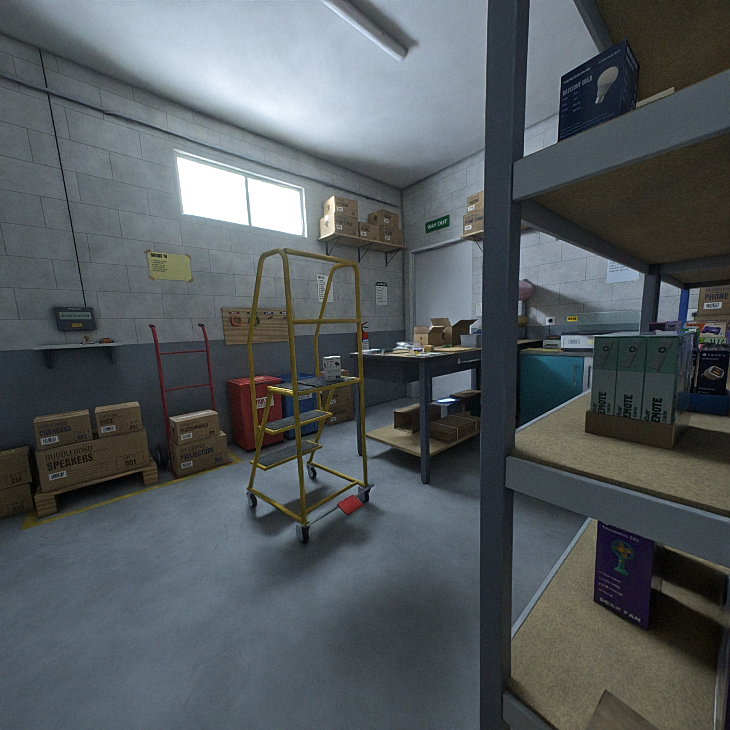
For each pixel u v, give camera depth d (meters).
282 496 2.026
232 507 1.925
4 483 1.921
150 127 2.455
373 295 4.100
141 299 2.494
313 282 3.497
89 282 2.290
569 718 0.454
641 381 0.446
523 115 0.394
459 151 3.411
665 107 0.287
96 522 1.840
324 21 1.929
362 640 1.081
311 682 0.962
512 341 0.425
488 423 0.446
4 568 1.511
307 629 1.128
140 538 1.675
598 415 0.487
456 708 0.886
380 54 2.170
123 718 0.901
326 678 0.971
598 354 0.482
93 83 2.234
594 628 0.580
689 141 0.279
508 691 0.493
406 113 2.770
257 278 1.539
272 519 1.785
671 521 0.316
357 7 1.855
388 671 0.983
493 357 0.429
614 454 0.420
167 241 2.577
